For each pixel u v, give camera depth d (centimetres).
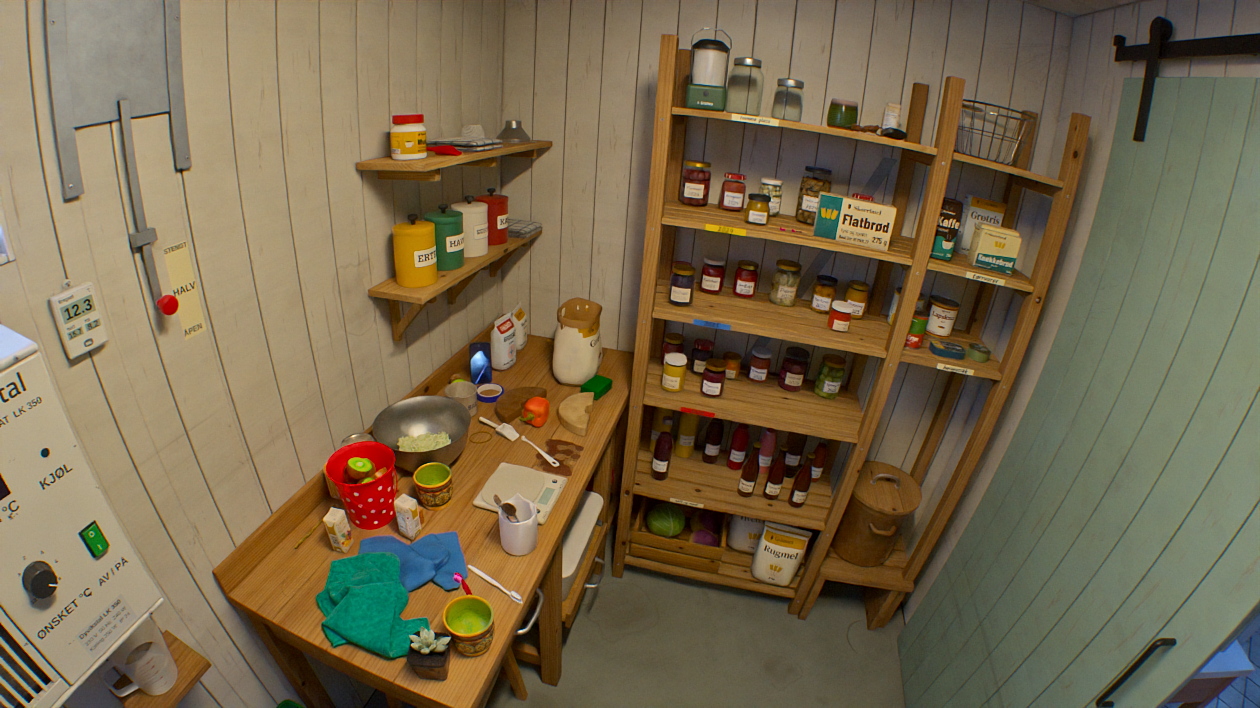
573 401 162.1
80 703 54.0
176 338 75.2
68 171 49.2
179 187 69.8
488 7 148.5
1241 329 52.6
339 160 106.5
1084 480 94.2
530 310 207.6
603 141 170.8
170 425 75.9
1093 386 96.9
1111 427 87.8
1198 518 56.8
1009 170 108.5
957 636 133.8
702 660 174.3
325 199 105.4
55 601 40.0
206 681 83.8
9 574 34.4
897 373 176.4
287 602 90.9
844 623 187.7
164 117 63.2
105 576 47.6
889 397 181.1
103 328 59.3
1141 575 67.8
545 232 191.1
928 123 138.8
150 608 54.6
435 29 126.6
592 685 163.8
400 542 106.5
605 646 178.6
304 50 87.4
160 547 74.4
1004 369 130.4
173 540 77.5
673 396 170.5
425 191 142.5
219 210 79.1
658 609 195.0
